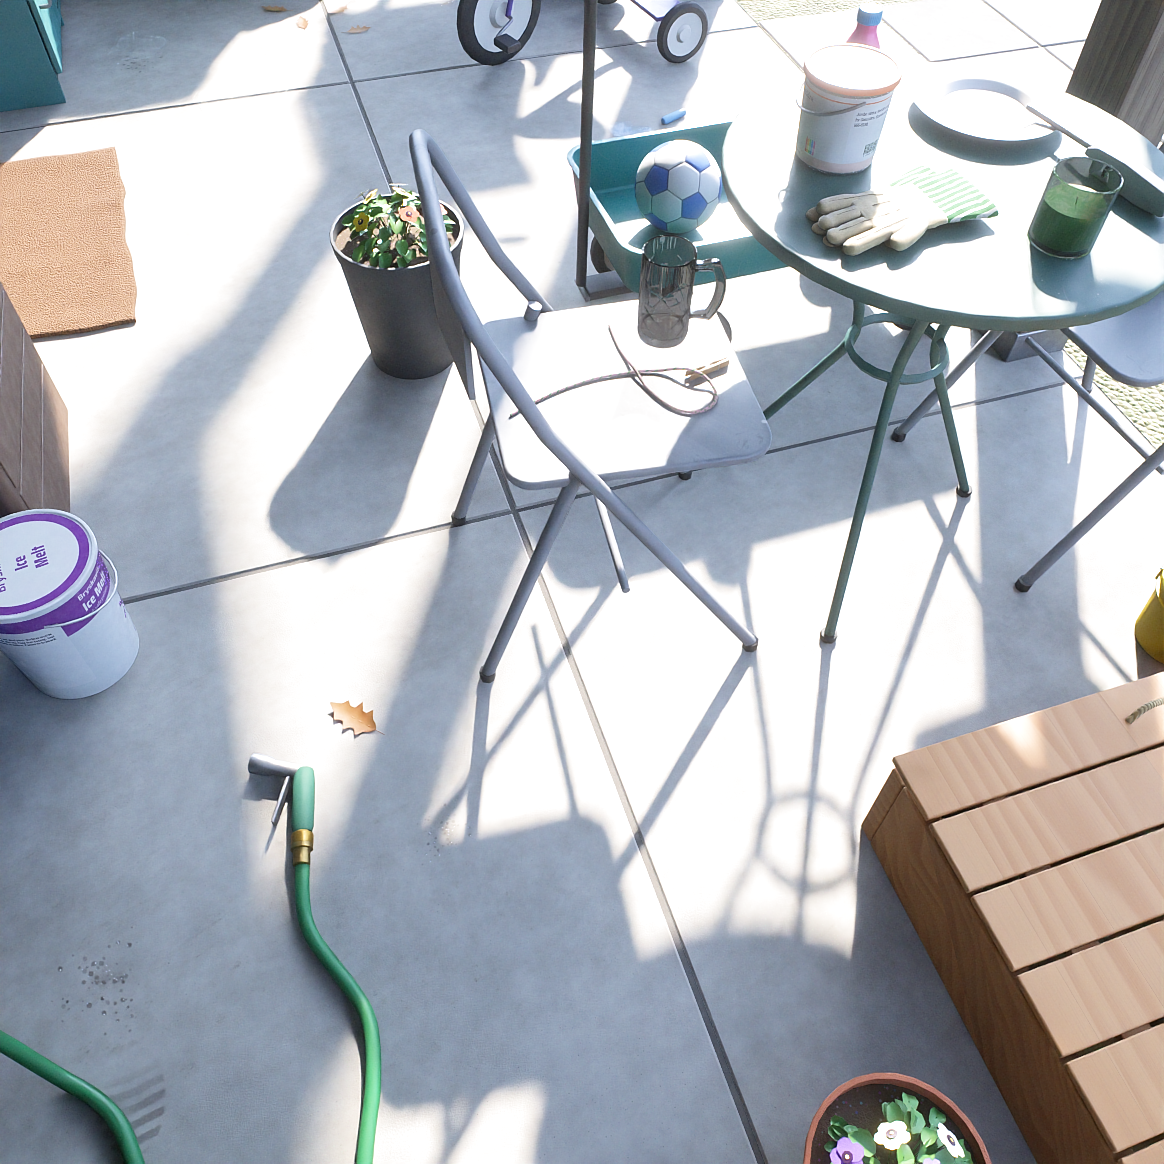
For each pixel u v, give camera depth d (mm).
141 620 1737
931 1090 1136
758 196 1287
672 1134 1272
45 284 2292
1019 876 1287
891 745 1618
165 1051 1319
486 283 2333
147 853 1483
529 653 1712
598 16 3189
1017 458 2020
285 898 1447
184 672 1675
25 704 1632
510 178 2606
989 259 1214
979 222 1262
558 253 2410
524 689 1668
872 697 1672
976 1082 1316
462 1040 1335
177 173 2592
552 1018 1355
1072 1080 1125
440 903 1447
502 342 1508
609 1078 1311
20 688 1650
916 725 1641
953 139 1384
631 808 1544
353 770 1572
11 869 1464
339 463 1974
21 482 1627
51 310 2234
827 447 2028
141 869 1468
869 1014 1365
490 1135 1267
